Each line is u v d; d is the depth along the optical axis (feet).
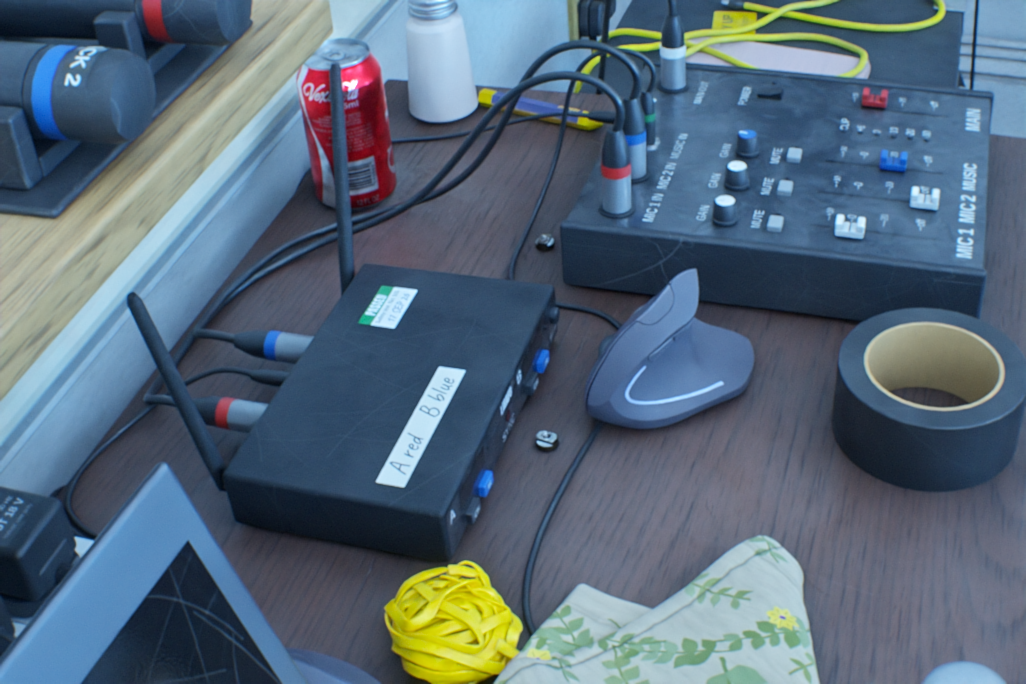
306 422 2.539
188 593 1.592
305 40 1.958
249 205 3.529
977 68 7.567
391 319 2.773
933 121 3.213
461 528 2.429
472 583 2.220
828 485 2.501
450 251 3.203
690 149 3.175
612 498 2.519
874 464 2.490
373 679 2.064
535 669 2.060
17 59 1.551
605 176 2.920
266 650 1.702
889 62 4.887
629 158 2.913
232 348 2.966
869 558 2.349
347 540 2.441
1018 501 2.425
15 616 2.233
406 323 2.761
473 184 3.435
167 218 2.961
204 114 1.723
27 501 2.223
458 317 2.764
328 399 2.588
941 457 2.409
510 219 3.294
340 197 2.852
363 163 3.271
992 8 7.409
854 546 2.375
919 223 2.870
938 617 2.229
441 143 3.614
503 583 2.371
